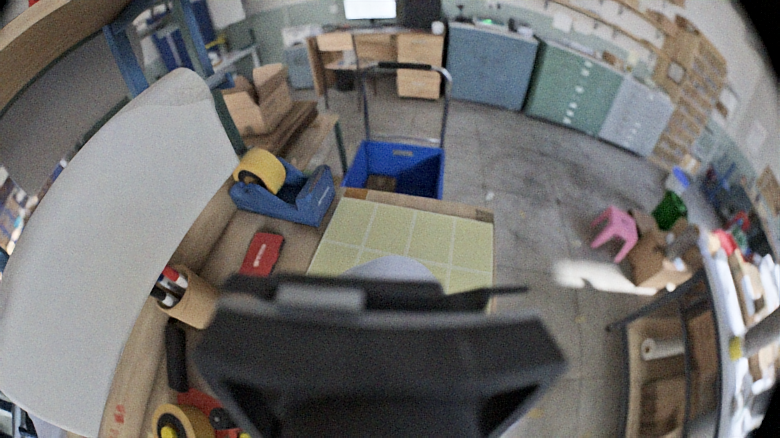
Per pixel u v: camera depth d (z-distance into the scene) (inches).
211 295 13.27
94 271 4.61
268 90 30.61
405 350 2.06
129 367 8.84
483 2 67.29
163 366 11.45
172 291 12.49
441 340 2.18
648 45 37.99
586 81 60.02
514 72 72.26
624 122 63.43
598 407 26.64
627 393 22.61
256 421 2.49
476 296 3.25
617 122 65.20
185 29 11.96
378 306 2.66
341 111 90.61
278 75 31.15
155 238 7.38
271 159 16.25
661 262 31.14
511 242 51.41
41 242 2.64
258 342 1.98
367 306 2.66
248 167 15.35
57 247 3.21
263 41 101.48
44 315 2.34
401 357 1.99
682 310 16.31
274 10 85.80
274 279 2.63
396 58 95.54
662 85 45.95
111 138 5.18
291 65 96.94
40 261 2.52
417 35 68.70
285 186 19.44
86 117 7.78
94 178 4.60
